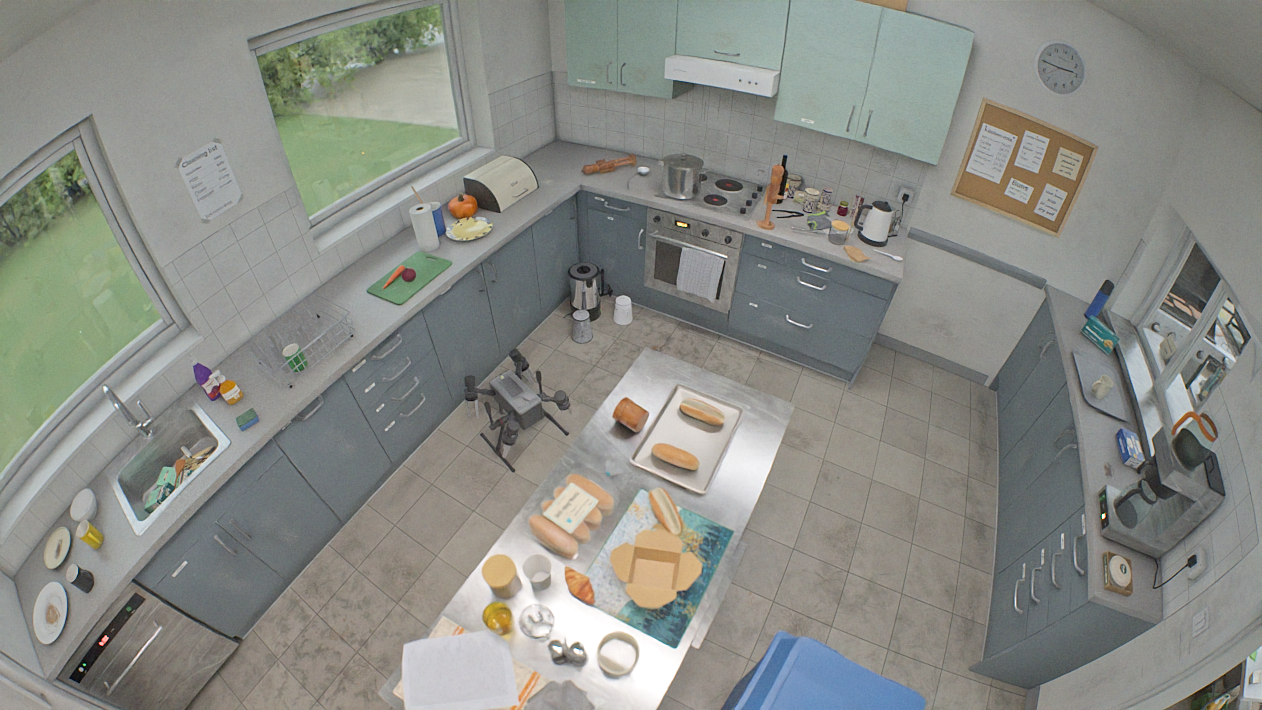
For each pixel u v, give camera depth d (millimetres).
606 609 1237
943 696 1645
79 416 1412
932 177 2406
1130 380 1680
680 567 1256
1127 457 1399
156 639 1310
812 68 2135
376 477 2349
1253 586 487
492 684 1084
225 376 1843
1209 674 577
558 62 3161
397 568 2178
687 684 1816
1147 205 1676
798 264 2634
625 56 2591
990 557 2095
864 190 2679
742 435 1646
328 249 2254
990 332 2735
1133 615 1005
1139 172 1620
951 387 2965
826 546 2239
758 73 2178
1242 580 561
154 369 1634
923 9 1872
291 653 1825
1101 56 1433
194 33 1252
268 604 1951
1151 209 1669
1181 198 1386
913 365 3120
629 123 3216
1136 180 1656
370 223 2431
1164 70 1200
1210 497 837
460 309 2513
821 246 2496
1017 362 2568
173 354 1699
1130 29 1222
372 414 2190
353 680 1776
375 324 2067
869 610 1987
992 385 2914
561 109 3403
